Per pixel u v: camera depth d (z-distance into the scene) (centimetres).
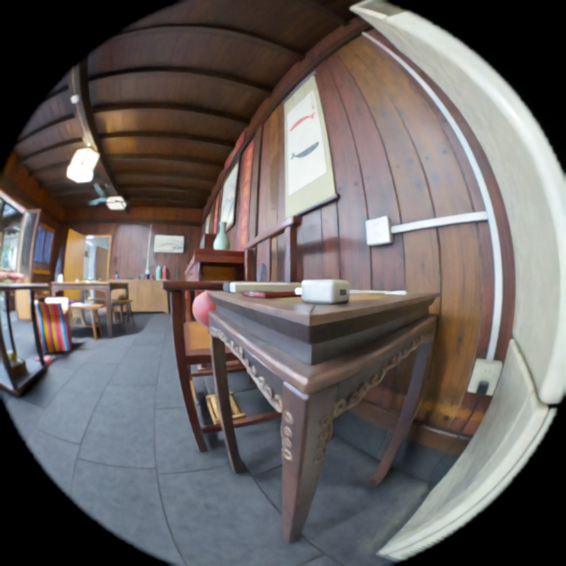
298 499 12.2
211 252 126.6
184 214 461.9
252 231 147.0
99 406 55.4
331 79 62.4
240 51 69.9
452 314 36.0
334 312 12.9
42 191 110.8
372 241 56.4
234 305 27.2
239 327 29.0
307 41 58.4
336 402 14.0
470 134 20.5
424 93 26.4
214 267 147.0
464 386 28.7
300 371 13.7
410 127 38.2
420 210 43.3
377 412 50.9
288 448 13.9
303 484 12.4
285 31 46.0
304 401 12.3
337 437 66.3
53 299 105.1
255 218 142.6
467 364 29.7
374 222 55.1
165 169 268.0
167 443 52.4
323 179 78.3
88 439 28.2
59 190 162.6
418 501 16.2
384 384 52.9
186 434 62.5
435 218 40.1
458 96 10.4
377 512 19.3
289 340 17.5
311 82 76.5
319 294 17.6
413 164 41.9
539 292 6.1
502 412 8.5
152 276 405.5
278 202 116.1
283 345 18.4
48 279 201.6
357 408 58.7
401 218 49.4
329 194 75.7
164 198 376.3
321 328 13.2
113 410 58.8
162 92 99.1
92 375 81.6
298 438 12.6
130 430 50.7
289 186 103.1
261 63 90.2
